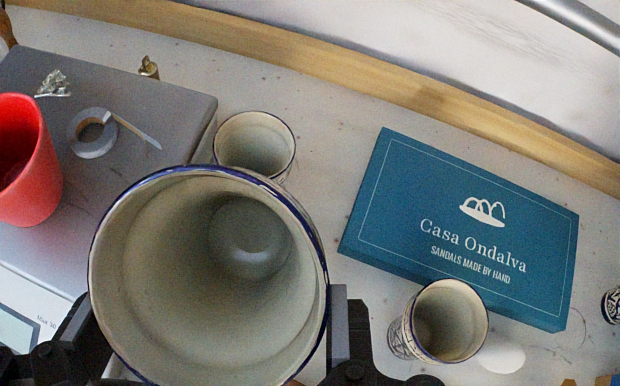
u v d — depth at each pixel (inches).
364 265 20.67
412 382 4.37
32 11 25.01
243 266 9.82
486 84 22.50
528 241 20.79
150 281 6.83
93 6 23.75
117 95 17.82
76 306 5.86
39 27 24.46
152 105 17.78
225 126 17.48
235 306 7.98
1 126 14.03
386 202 20.72
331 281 20.21
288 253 9.55
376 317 19.77
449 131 24.23
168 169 5.24
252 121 18.14
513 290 19.68
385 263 19.77
